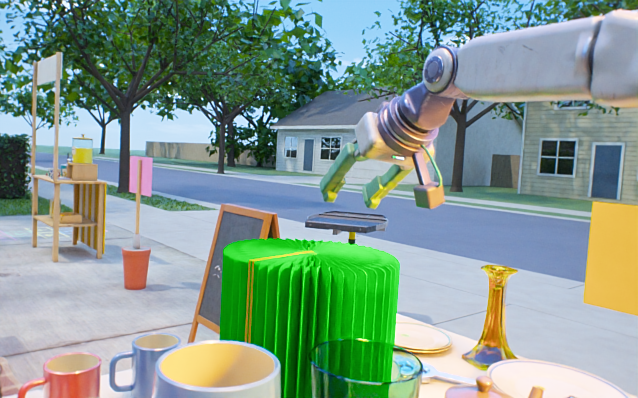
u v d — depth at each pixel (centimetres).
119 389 85.0
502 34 45.7
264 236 275.2
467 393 66.9
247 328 59.1
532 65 42.5
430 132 58.1
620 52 35.9
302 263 58.4
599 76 37.2
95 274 467.3
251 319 58.6
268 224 276.1
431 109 54.8
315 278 56.5
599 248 152.2
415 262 605.8
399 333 123.8
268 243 70.4
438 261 619.9
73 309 366.1
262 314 58.7
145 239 656.8
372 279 57.4
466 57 49.1
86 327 331.8
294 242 73.5
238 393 34.8
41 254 536.9
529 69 42.7
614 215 149.1
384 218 370.1
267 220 276.1
